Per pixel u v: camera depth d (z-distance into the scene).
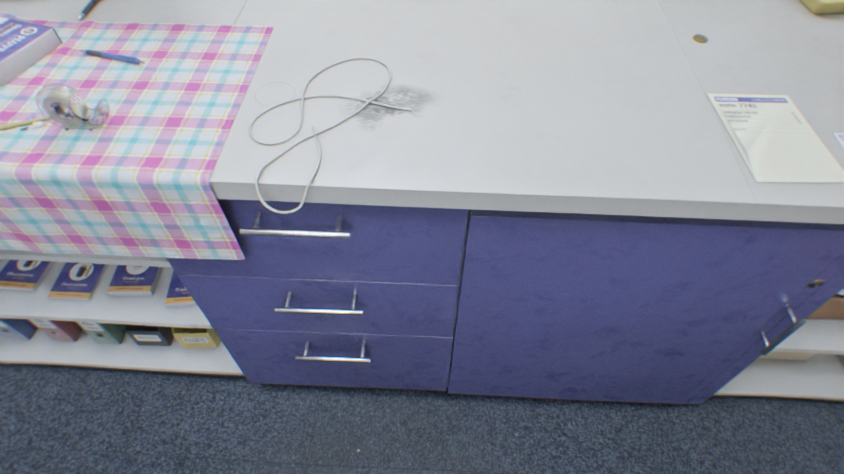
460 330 1.106
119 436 1.408
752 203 0.723
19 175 0.737
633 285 0.937
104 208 0.784
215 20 1.005
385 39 0.973
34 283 1.242
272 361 1.271
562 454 1.401
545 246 0.855
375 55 0.939
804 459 1.400
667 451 1.408
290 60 0.923
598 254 0.867
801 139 0.809
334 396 1.492
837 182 0.750
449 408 1.475
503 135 0.806
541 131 0.813
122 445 1.394
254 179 0.736
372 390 1.505
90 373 1.521
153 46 0.944
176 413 1.453
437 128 0.814
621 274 0.911
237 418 1.449
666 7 1.068
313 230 0.788
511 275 0.929
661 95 0.876
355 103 0.850
